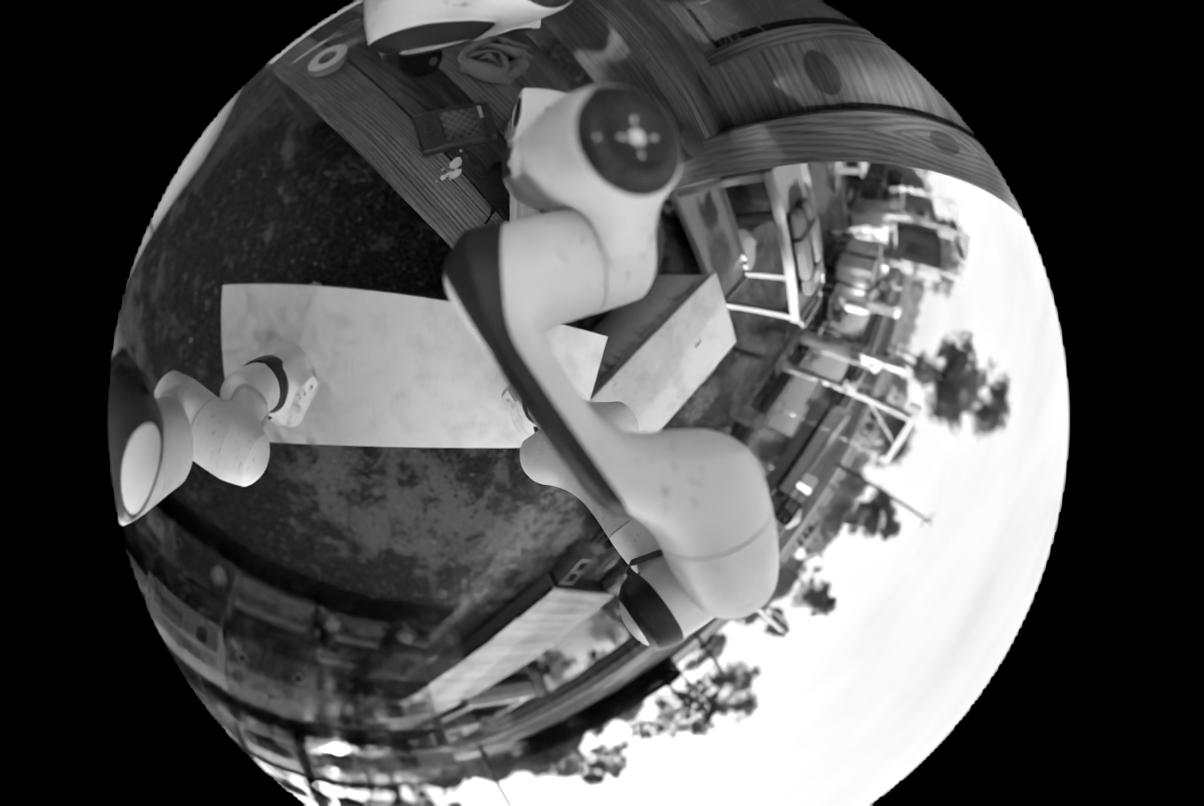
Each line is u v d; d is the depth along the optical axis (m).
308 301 0.383
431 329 0.572
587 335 0.798
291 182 0.449
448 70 0.217
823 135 0.174
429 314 0.554
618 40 0.210
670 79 0.218
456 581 1.890
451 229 0.413
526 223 0.154
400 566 1.552
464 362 0.650
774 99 0.193
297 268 0.661
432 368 0.612
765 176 0.734
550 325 0.200
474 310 0.155
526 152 0.126
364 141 0.235
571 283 0.171
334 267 0.763
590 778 13.458
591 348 0.825
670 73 0.206
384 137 0.252
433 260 0.989
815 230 0.951
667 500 0.167
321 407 0.488
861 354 2.379
